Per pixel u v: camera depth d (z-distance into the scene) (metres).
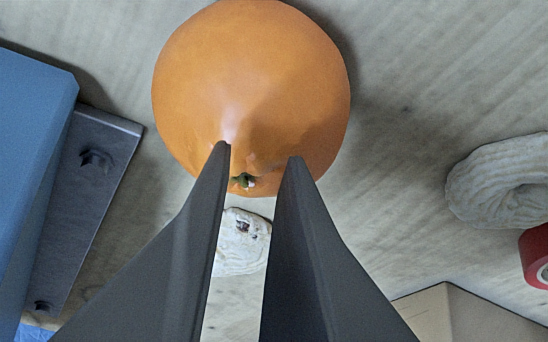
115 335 0.061
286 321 0.091
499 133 0.189
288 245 0.098
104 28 0.164
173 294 0.069
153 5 0.156
